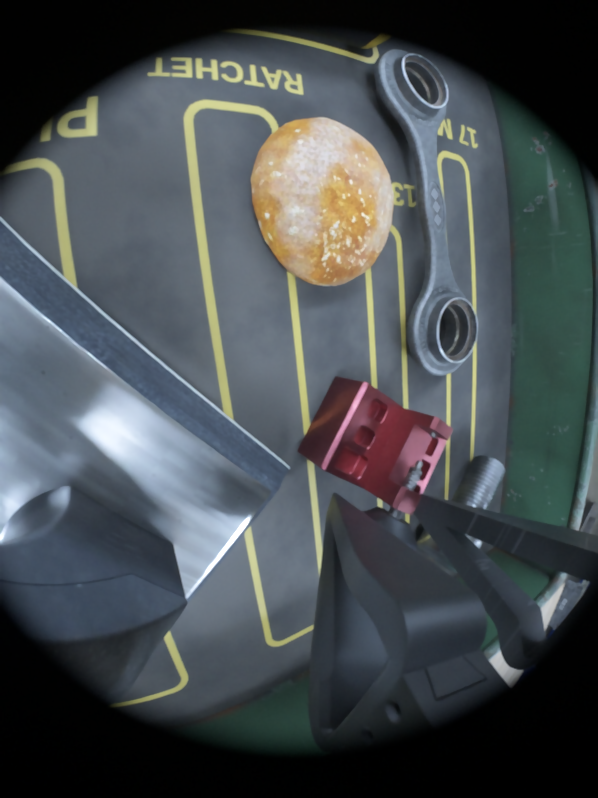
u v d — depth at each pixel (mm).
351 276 119
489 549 225
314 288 125
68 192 83
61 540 56
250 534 127
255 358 118
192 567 95
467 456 189
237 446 103
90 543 63
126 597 57
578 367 162
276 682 149
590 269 146
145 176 92
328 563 100
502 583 107
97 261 90
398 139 132
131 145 88
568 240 152
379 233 115
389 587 56
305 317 125
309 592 148
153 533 88
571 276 156
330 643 77
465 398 179
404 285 146
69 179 82
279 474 114
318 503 142
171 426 87
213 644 128
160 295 100
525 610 98
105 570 59
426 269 138
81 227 86
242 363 116
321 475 140
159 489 88
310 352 128
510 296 187
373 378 144
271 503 131
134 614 54
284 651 147
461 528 120
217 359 111
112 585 57
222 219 105
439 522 130
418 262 148
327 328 130
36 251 82
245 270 111
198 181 98
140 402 82
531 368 188
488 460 177
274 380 123
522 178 165
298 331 123
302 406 129
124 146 87
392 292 143
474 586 111
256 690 144
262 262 114
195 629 123
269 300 117
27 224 79
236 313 112
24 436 70
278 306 119
